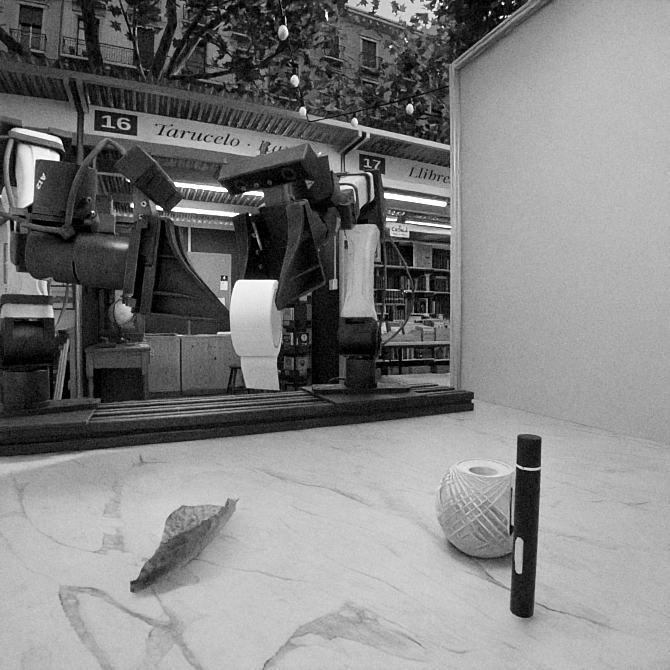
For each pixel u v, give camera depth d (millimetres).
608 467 539
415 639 245
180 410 722
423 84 9663
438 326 4378
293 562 330
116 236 428
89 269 413
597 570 311
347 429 749
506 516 318
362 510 425
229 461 573
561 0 787
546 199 841
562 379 812
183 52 8125
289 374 3721
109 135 2883
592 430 729
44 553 330
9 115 2627
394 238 7276
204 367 5683
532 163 870
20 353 602
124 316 3678
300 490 476
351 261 863
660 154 638
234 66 7208
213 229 6089
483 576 309
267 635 249
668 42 615
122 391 3971
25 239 435
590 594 282
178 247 459
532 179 871
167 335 5500
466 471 350
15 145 537
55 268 410
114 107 2917
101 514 405
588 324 761
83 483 482
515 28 896
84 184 410
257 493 466
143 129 2973
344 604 279
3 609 259
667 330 636
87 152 3036
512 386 929
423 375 2182
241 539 365
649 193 656
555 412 826
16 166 544
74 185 390
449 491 344
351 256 865
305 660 229
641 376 673
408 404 837
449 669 222
